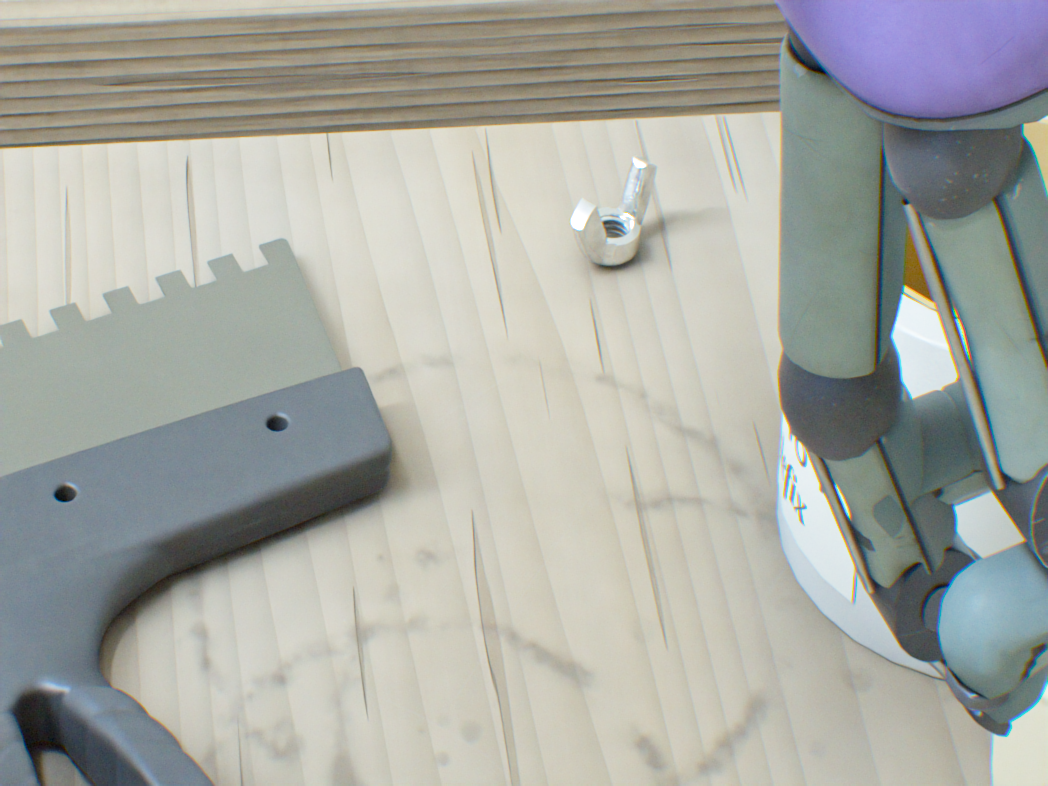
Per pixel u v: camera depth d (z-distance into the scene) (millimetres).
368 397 843
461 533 825
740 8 1019
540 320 890
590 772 763
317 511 825
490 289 900
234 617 803
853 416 490
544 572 814
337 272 906
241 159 946
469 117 1030
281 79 1019
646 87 1030
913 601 507
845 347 485
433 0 1012
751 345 881
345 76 1020
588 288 900
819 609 803
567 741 771
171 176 940
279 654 793
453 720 776
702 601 806
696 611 804
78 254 912
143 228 921
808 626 799
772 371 873
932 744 769
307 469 821
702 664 790
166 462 824
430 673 788
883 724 774
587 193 933
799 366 492
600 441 852
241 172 941
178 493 815
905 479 497
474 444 851
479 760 766
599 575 813
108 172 941
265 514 816
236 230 920
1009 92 427
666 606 805
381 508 832
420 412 861
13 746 736
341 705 780
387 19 1012
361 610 804
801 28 446
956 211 439
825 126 472
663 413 860
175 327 878
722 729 773
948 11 423
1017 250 441
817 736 772
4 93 1015
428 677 787
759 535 824
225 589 810
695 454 848
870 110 439
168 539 804
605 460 846
